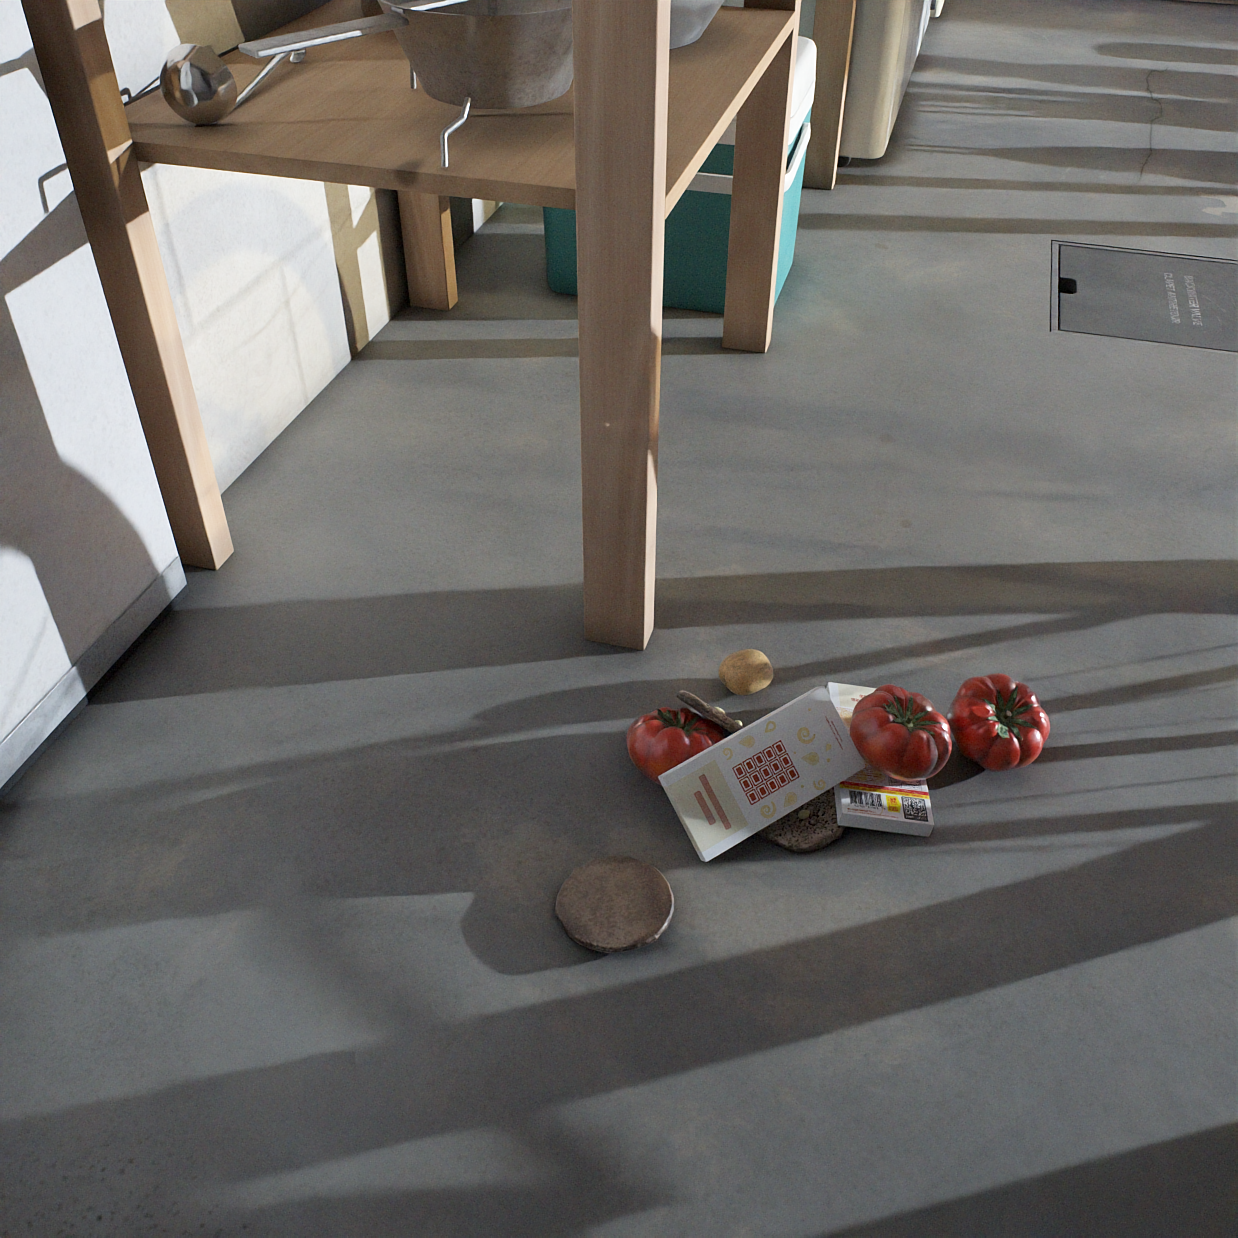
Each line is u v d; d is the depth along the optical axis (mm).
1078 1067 873
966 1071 870
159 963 936
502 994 917
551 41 1000
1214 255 2003
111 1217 787
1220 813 1061
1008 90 2706
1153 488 1460
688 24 1275
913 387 1649
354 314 1686
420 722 1143
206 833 1036
